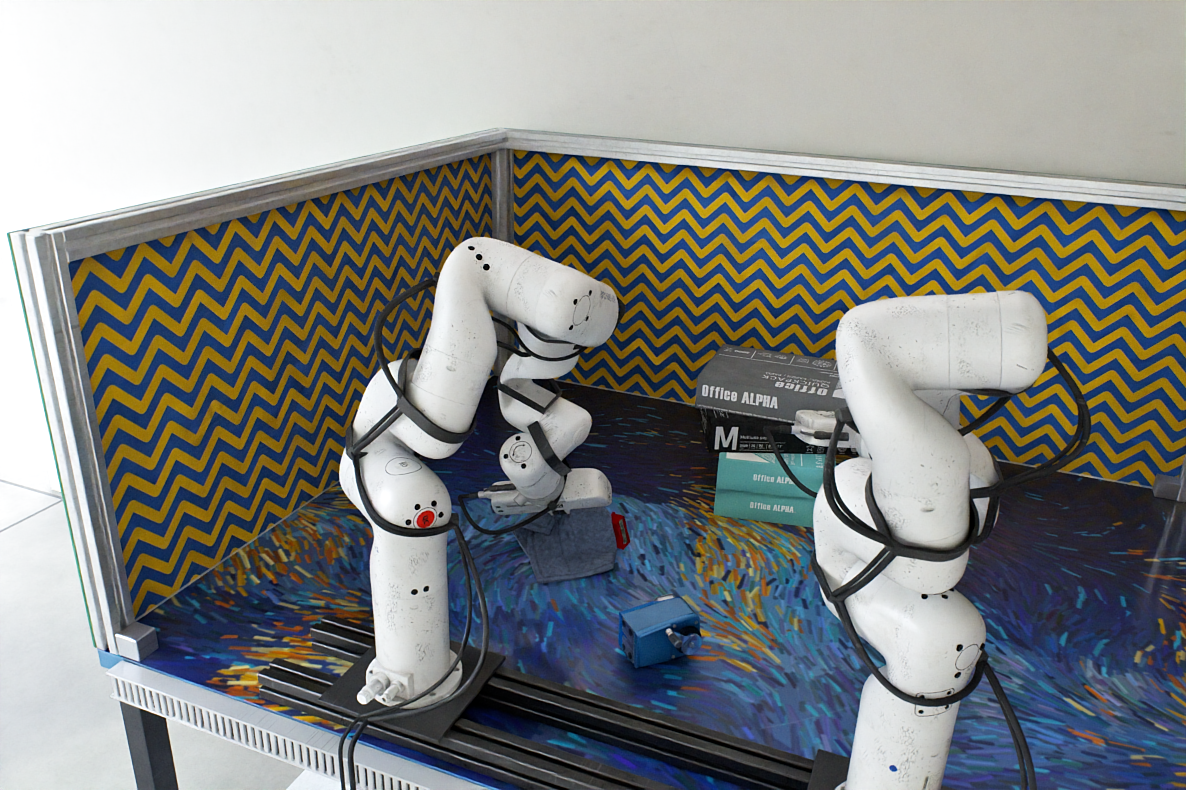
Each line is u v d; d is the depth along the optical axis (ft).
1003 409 6.551
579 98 7.062
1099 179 5.809
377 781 3.887
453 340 3.586
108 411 4.324
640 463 6.482
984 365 2.638
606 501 5.125
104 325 4.222
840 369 2.753
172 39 8.301
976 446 3.412
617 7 6.722
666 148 6.684
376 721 3.824
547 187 7.278
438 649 3.979
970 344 2.630
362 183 5.578
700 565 5.323
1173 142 5.724
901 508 2.764
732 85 6.603
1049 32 5.773
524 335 4.251
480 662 3.646
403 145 7.778
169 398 4.650
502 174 7.241
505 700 4.170
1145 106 5.715
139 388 4.467
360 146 7.940
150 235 4.210
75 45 8.745
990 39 5.906
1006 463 6.653
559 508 5.237
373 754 3.937
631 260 7.222
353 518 5.686
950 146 6.204
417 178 6.343
